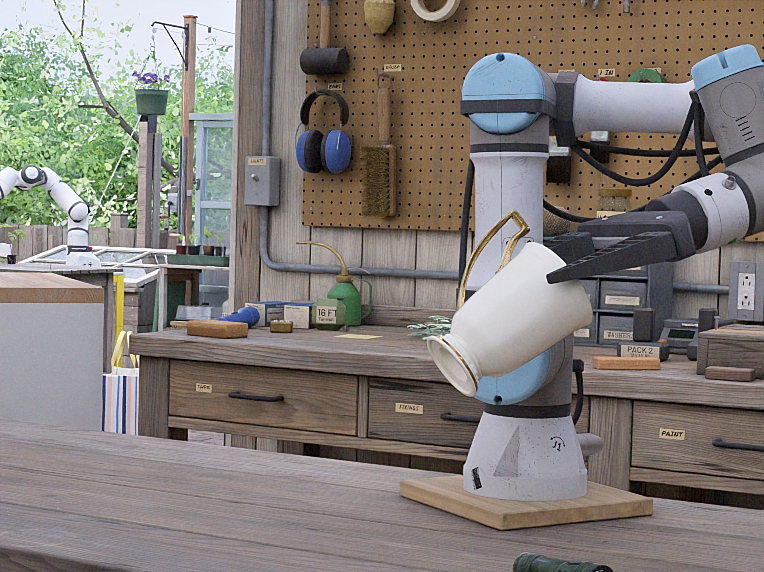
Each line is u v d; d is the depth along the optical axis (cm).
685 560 132.6
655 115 145.7
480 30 328.0
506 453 150.6
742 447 238.9
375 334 316.0
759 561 132.9
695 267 309.0
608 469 253.6
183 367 295.9
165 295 894.3
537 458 149.8
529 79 136.9
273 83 357.1
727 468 243.9
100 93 1402.4
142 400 300.8
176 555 129.3
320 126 348.3
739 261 301.6
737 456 243.0
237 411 290.0
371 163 332.5
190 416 295.4
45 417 368.0
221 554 130.2
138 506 149.8
